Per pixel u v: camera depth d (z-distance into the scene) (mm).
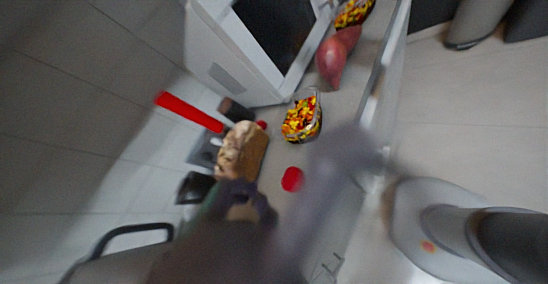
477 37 747
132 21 331
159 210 469
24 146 263
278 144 301
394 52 279
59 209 311
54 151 290
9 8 206
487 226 208
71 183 317
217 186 66
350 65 259
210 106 521
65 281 215
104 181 357
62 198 311
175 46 404
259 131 298
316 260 296
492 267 202
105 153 348
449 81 793
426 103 827
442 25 908
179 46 411
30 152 269
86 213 345
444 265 400
